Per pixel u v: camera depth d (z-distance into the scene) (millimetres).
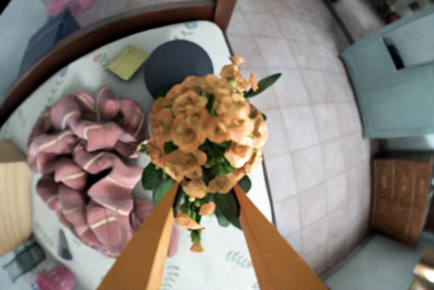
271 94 912
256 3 850
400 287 413
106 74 280
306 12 954
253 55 874
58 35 336
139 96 304
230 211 116
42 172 207
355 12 1198
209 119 54
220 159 104
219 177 66
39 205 246
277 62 910
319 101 993
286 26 913
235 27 836
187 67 257
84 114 247
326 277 1062
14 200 158
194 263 359
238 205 78
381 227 1021
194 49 244
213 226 359
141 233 51
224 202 122
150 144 70
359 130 1116
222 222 174
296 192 987
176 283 353
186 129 58
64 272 241
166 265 342
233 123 61
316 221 1049
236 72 97
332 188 1062
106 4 593
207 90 60
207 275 370
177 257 347
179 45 230
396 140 988
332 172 1051
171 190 87
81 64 256
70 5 376
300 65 948
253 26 860
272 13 883
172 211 73
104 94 244
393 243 896
